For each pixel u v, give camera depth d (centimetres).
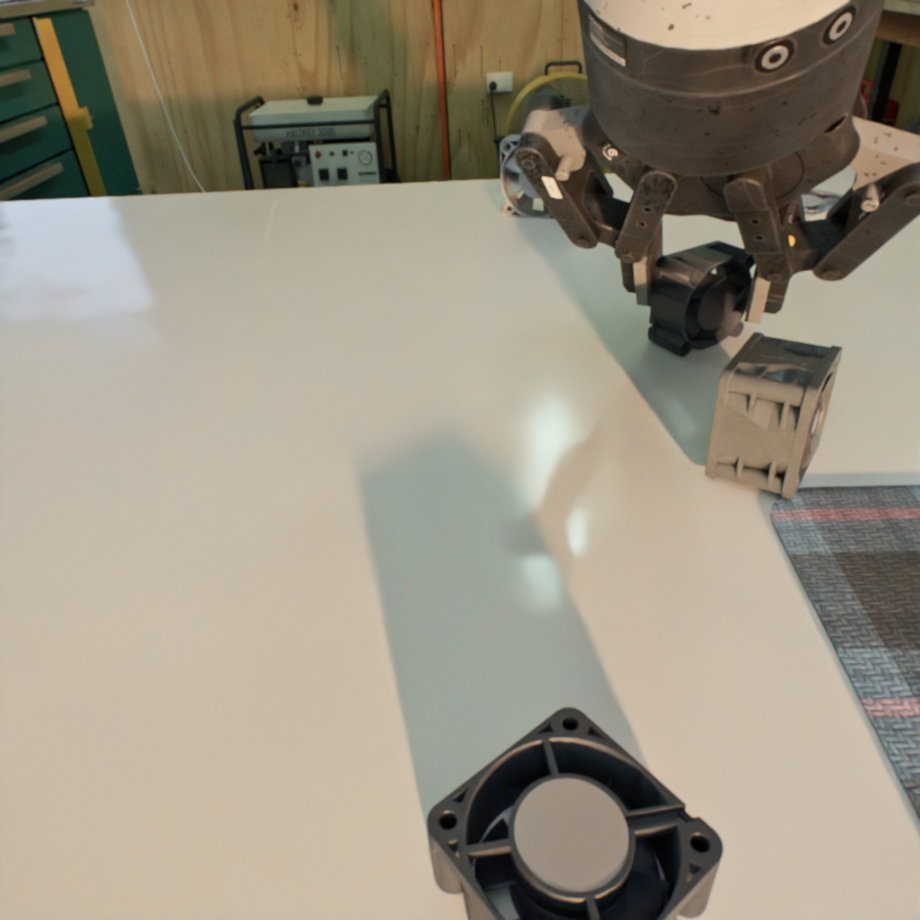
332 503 24.8
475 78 332.6
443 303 38.5
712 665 18.5
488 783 14.5
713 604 20.1
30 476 27.1
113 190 254.3
